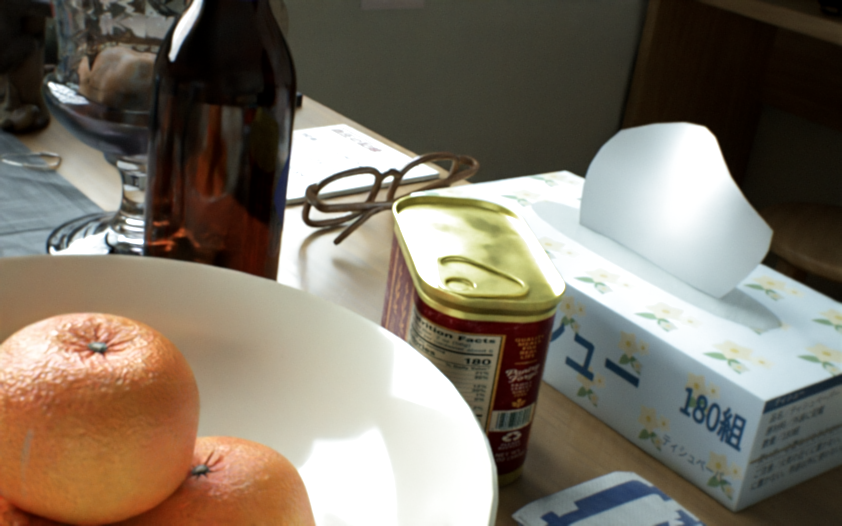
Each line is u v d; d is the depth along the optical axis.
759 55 1.902
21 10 0.724
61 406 0.298
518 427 0.443
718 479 0.464
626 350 0.495
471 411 0.366
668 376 0.478
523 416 0.443
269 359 0.428
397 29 1.424
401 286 0.464
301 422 0.415
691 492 0.471
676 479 0.478
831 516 0.469
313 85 1.374
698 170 0.534
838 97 1.841
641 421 0.493
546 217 0.587
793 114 1.908
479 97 1.564
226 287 0.434
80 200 0.655
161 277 0.434
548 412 0.513
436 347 0.426
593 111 1.733
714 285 0.522
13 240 0.596
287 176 0.486
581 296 0.511
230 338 0.433
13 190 0.655
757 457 0.455
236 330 0.432
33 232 0.608
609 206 0.572
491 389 0.432
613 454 0.489
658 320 0.493
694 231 0.526
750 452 0.450
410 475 0.377
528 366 0.432
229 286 0.434
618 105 1.767
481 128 1.591
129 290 0.433
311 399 0.418
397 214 0.477
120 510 0.311
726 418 0.457
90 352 0.317
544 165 1.709
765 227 0.507
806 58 1.873
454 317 0.419
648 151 0.562
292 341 0.426
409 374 0.394
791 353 0.482
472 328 0.420
